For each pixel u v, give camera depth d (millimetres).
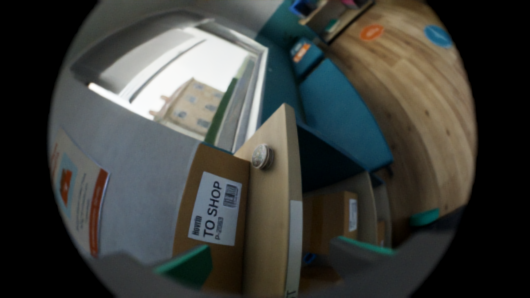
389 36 627
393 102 645
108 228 139
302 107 1162
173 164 398
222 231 150
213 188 179
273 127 218
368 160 419
